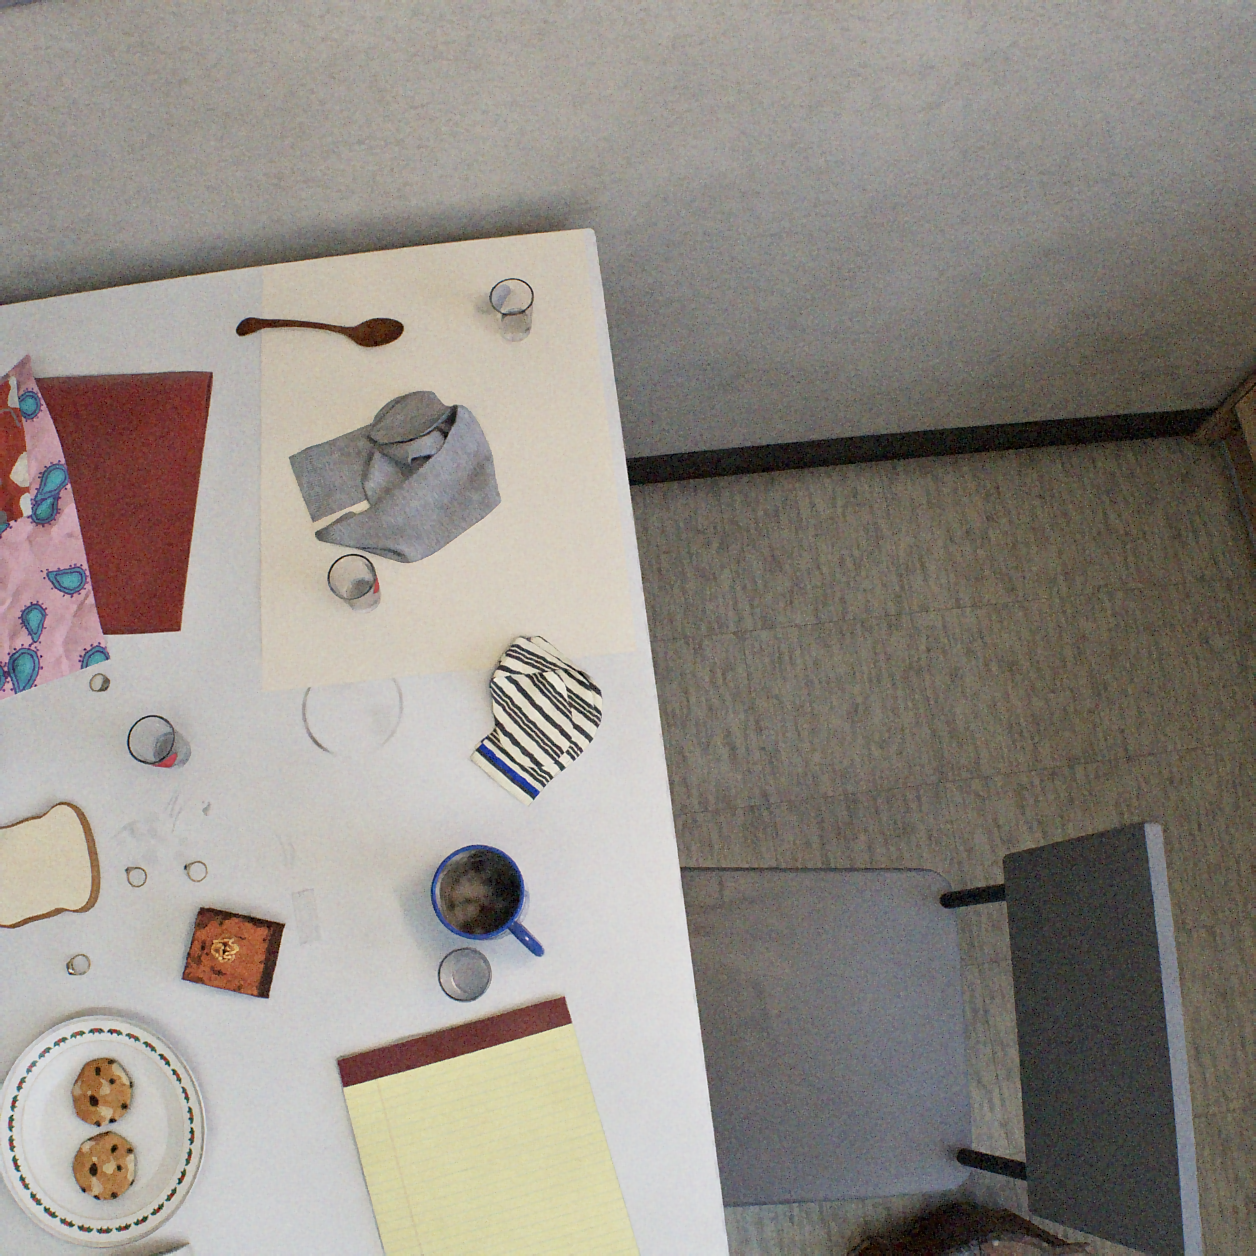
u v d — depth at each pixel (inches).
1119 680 70.47
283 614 41.12
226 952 35.79
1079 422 72.45
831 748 69.19
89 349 44.94
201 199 43.18
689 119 42.40
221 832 38.62
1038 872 40.93
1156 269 55.52
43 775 39.25
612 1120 35.63
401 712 39.98
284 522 42.29
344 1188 34.92
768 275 53.33
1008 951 65.20
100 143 39.23
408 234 47.27
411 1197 34.59
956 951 47.98
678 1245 34.37
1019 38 39.38
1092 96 42.67
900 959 47.88
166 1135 35.17
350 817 38.80
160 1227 33.81
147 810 38.86
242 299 45.60
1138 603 72.13
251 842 38.51
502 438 43.36
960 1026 46.95
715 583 72.64
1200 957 64.88
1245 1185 60.55
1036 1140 39.48
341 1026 36.57
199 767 39.36
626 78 39.92
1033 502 74.44
